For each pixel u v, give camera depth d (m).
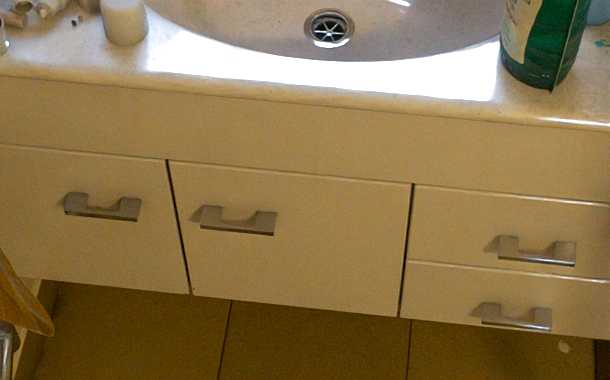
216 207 1.417
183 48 1.231
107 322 1.952
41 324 1.369
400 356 1.911
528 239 1.391
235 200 1.402
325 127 1.261
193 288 1.596
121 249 1.534
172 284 1.595
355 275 1.512
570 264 1.372
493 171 1.288
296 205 1.394
